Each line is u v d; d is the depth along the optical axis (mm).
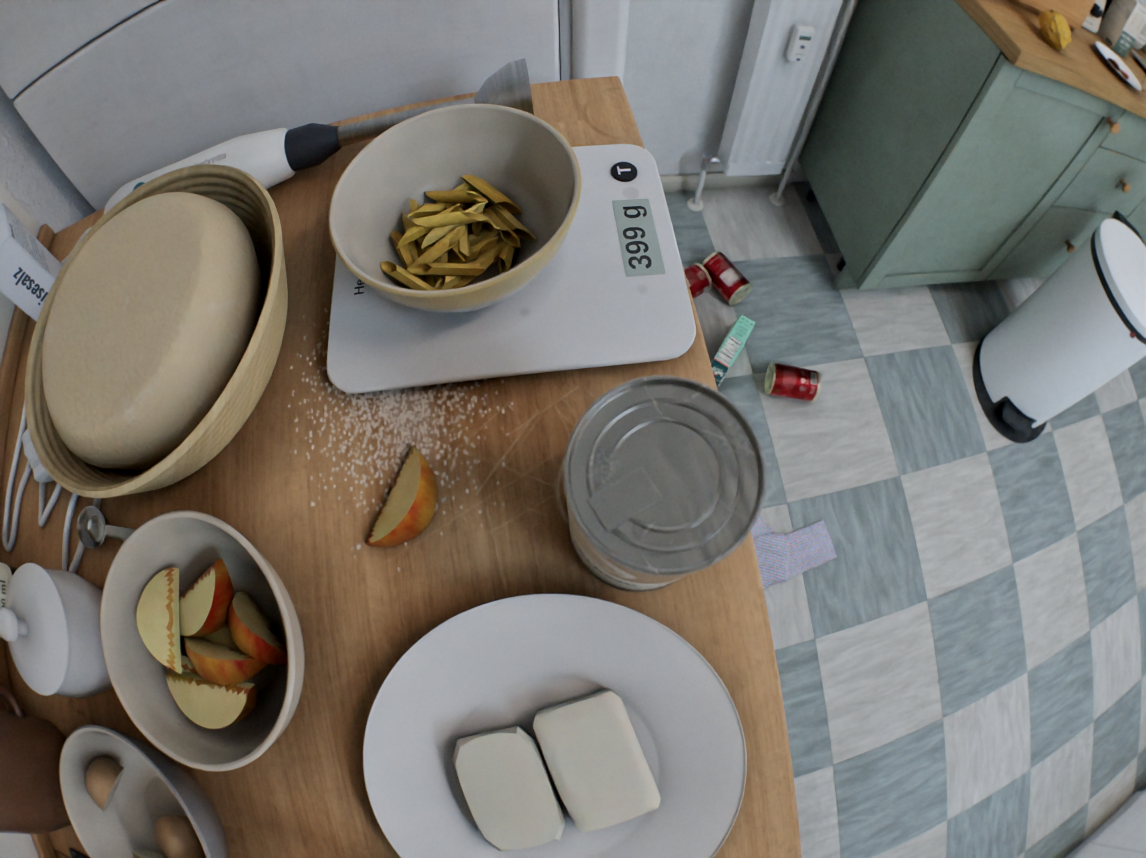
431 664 284
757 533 1217
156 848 223
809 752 1050
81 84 315
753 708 288
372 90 464
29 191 372
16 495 320
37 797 176
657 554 214
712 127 1324
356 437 341
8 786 153
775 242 1477
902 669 1104
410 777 263
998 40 599
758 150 1285
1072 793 905
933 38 759
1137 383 1352
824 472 1266
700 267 1362
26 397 258
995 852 882
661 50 1080
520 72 366
